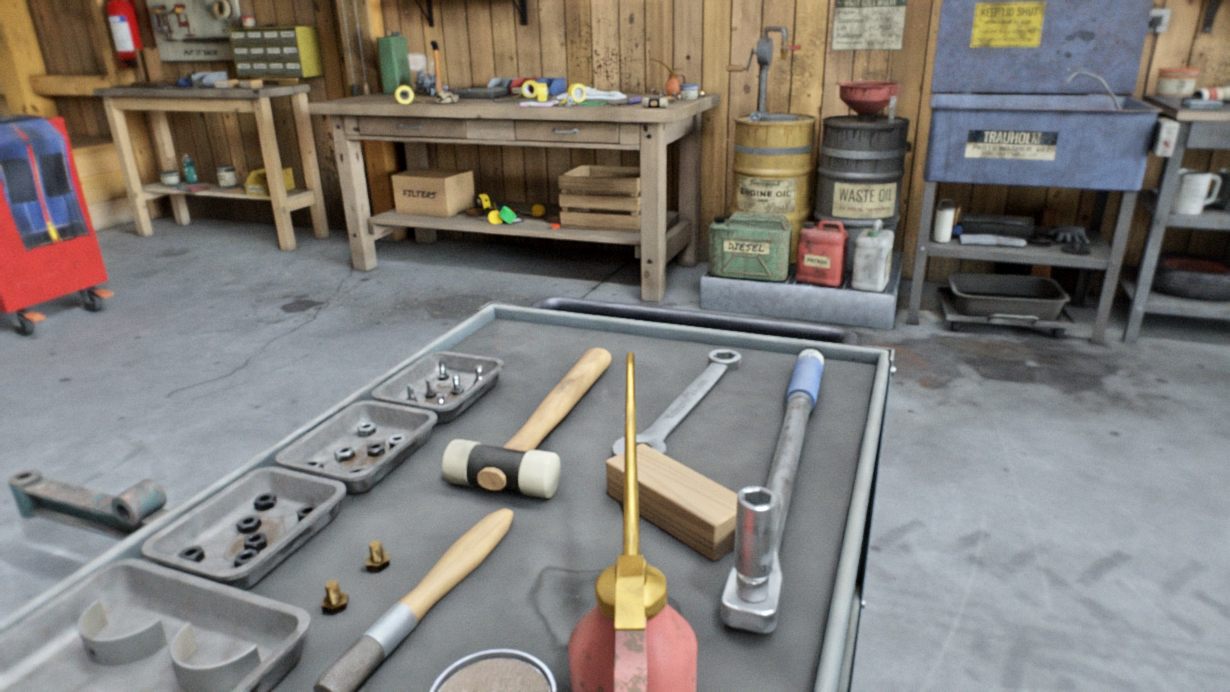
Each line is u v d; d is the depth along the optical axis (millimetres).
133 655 518
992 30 3256
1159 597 1735
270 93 4263
